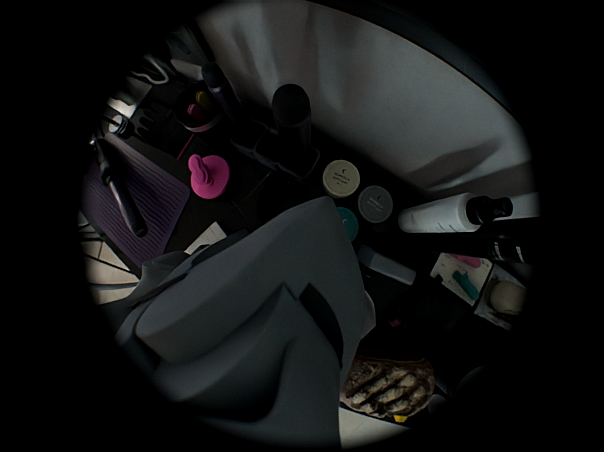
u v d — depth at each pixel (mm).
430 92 136
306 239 68
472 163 175
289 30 147
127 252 299
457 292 295
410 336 289
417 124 182
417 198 312
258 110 327
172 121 323
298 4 115
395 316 274
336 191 283
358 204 280
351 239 275
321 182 314
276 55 190
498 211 121
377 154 291
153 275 150
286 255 58
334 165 286
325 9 111
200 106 251
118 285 141
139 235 256
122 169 292
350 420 979
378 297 296
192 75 334
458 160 187
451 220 173
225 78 160
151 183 312
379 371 206
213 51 226
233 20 155
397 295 296
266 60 206
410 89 147
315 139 321
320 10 114
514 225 132
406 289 297
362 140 278
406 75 135
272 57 197
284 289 55
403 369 207
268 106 329
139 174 314
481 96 107
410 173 281
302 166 265
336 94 212
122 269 989
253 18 145
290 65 198
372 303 198
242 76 266
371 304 203
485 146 144
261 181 314
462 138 157
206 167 277
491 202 130
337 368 65
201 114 251
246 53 207
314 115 284
